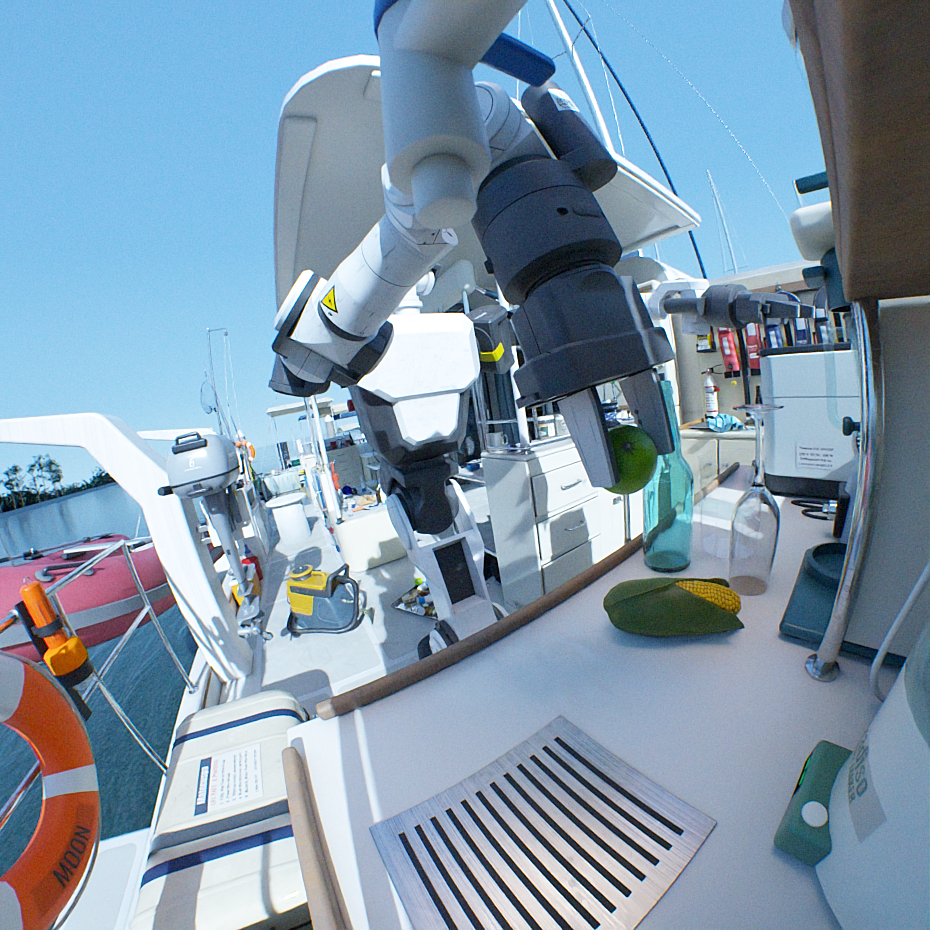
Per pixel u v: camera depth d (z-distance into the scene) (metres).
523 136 0.153
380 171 1.032
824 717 0.135
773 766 0.123
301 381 0.537
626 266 2.218
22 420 0.637
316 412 2.276
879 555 0.149
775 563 0.343
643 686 0.235
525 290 0.196
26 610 0.307
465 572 0.763
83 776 0.234
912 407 0.118
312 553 3.043
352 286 0.253
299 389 0.529
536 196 0.156
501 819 0.143
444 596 0.676
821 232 0.174
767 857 0.073
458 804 0.157
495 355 0.733
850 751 0.087
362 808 0.152
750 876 0.069
